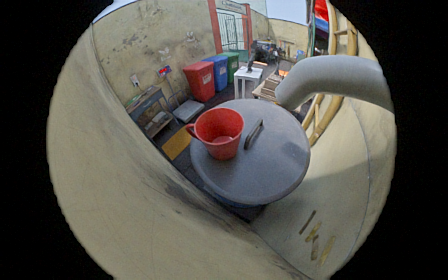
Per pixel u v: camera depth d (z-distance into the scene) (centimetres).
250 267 7.6
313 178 33.7
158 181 24.9
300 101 15.0
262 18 258.0
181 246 7.3
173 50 145.6
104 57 50.0
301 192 38.1
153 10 50.9
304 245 12.4
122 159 14.4
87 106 7.9
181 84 207.8
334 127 29.3
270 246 27.0
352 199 7.3
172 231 9.3
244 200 25.5
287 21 232.7
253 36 299.5
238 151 34.6
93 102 11.5
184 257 5.6
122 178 10.0
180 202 23.9
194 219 19.2
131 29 54.6
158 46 117.7
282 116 41.5
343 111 22.5
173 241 7.4
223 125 34.6
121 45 62.7
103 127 13.1
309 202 26.5
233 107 47.6
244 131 39.0
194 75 174.4
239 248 15.0
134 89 130.0
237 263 8.2
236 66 243.5
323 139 38.6
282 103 18.0
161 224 9.0
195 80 184.7
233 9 154.8
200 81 183.1
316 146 45.2
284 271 5.9
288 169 28.7
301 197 35.1
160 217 10.4
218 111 30.7
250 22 234.0
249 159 32.6
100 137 10.0
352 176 10.7
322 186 23.9
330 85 7.6
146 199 11.7
